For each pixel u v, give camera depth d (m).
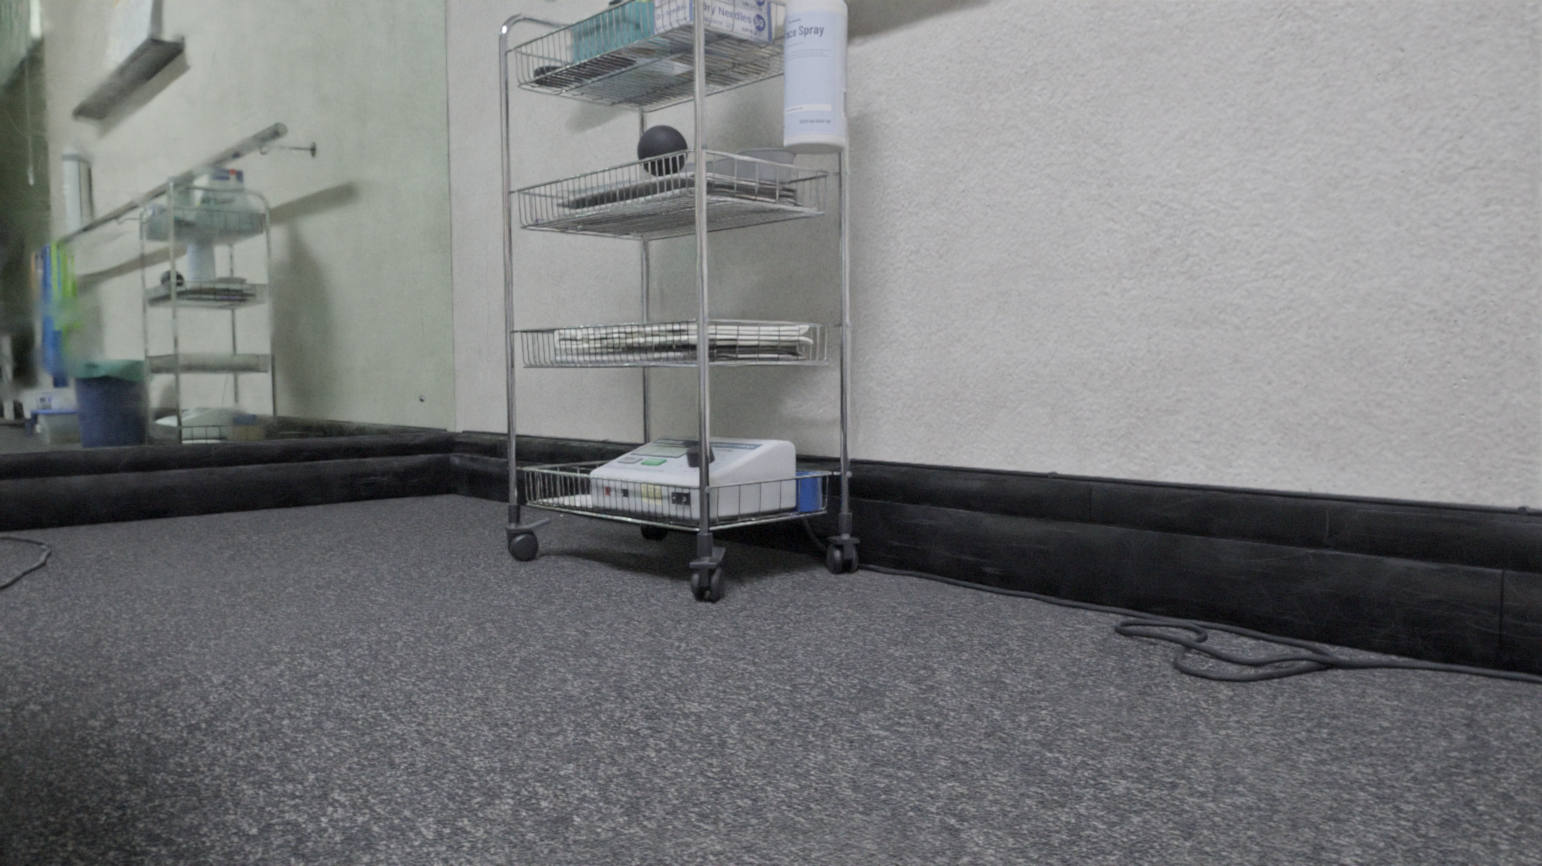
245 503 2.109
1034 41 1.267
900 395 1.446
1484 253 0.940
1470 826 0.621
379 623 1.158
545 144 2.084
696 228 1.216
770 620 1.157
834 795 0.678
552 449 2.062
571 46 1.385
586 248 1.994
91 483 1.936
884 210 1.452
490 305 2.276
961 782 0.698
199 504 2.055
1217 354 1.122
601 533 1.792
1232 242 1.105
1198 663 0.972
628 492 1.343
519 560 1.528
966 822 0.636
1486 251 0.939
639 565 1.493
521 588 1.340
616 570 1.456
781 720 0.825
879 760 0.739
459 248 2.369
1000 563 1.302
